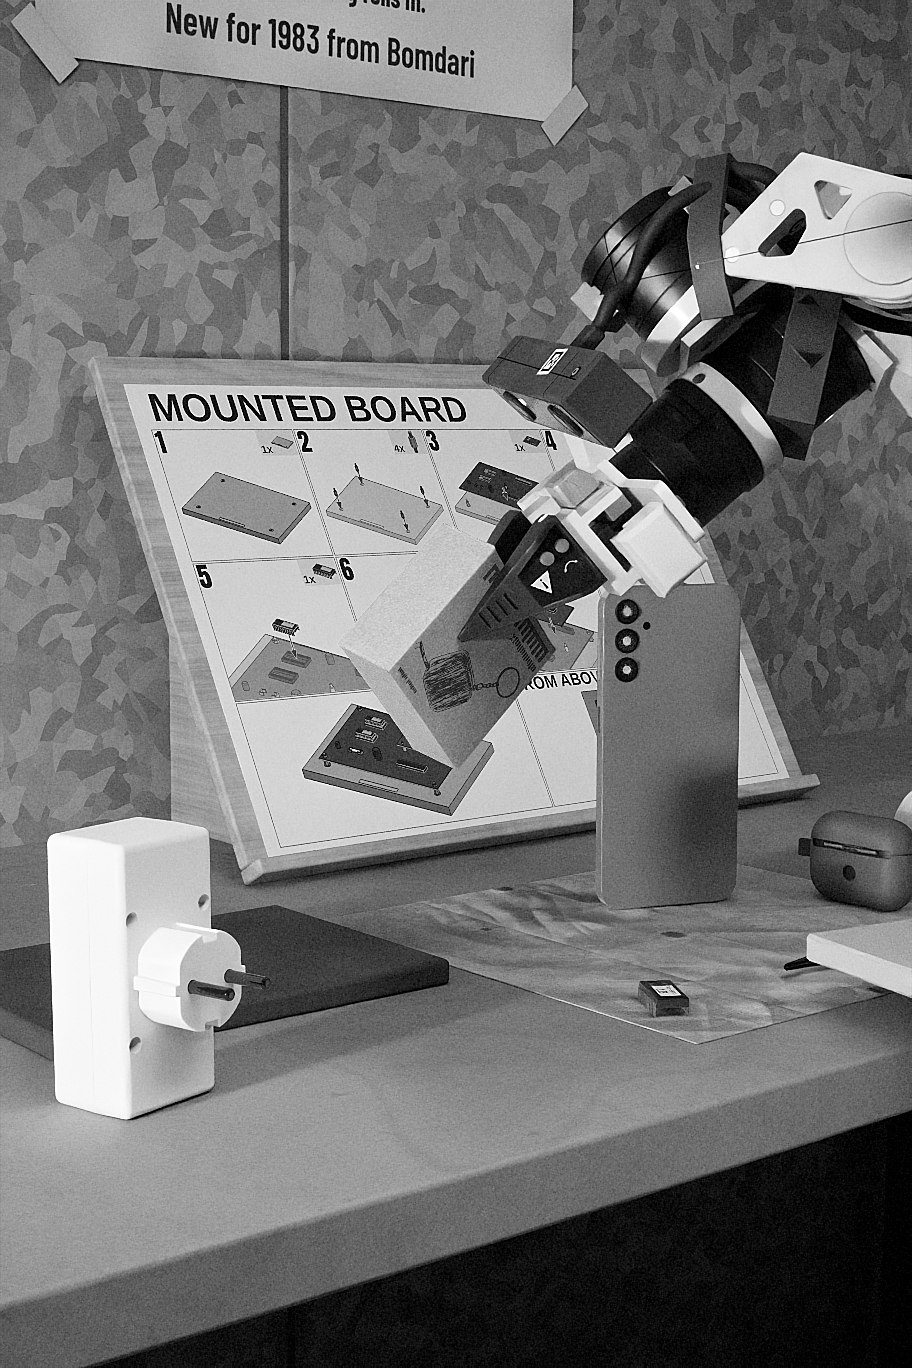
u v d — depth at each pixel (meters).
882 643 1.760
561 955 1.004
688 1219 1.680
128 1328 0.636
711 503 0.881
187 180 1.297
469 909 1.097
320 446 1.303
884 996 0.937
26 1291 0.615
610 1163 0.760
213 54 1.297
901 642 1.776
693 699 1.097
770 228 0.853
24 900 1.115
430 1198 0.707
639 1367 1.662
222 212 1.315
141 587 1.306
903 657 1.780
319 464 1.296
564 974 0.970
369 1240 0.692
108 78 1.255
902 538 1.763
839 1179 1.797
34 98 1.226
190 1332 0.650
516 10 1.444
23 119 1.223
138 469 1.216
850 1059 0.844
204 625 1.195
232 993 0.744
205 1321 0.654
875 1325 1.850
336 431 1.316
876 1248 1.839
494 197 1.450
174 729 1.305
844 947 0.885
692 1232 1.685
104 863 0.755
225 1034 0.875
